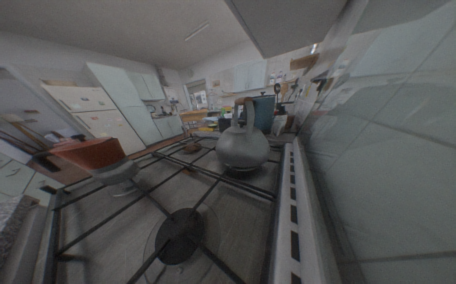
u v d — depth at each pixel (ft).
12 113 8.782
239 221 0.552
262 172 0.906
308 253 0.294
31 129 9.619
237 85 7.467
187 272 0.395
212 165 1.089
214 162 1.142
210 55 7.926
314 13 1.178
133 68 7.597
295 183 0.597
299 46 1.928
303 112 1.988
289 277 0.296
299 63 2.556
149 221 0.600
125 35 5.009
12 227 0.568
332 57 1.173
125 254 0.470
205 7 4.009
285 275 0.300
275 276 0.303
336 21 1.485
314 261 0.263
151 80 7.862
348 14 1.059
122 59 7.015
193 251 0.412
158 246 0.438
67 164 6.752
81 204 0.769
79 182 0.918
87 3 3.436
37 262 0.456
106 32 4.710
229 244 0.467
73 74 5.610
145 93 7.744
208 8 4.063
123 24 4.384
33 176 3.163
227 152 0.810
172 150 1.595
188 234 0.431
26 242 0.561
